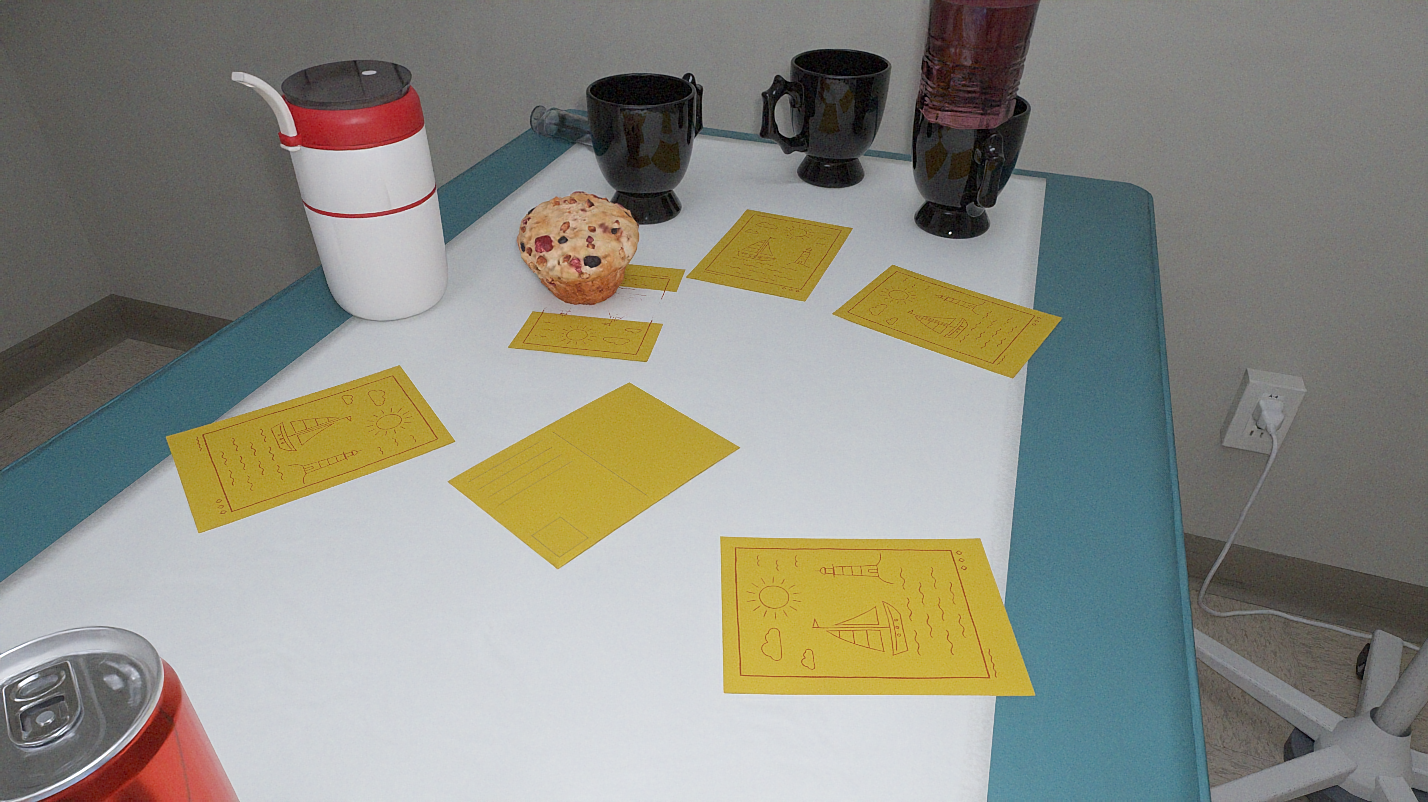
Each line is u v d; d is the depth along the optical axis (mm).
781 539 522
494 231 841
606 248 689
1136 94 1164
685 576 499
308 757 408
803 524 533
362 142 620
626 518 532
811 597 487
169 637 461
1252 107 1132
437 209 695
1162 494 566
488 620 472
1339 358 1262
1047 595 493
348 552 509
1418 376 1242
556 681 442
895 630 471
